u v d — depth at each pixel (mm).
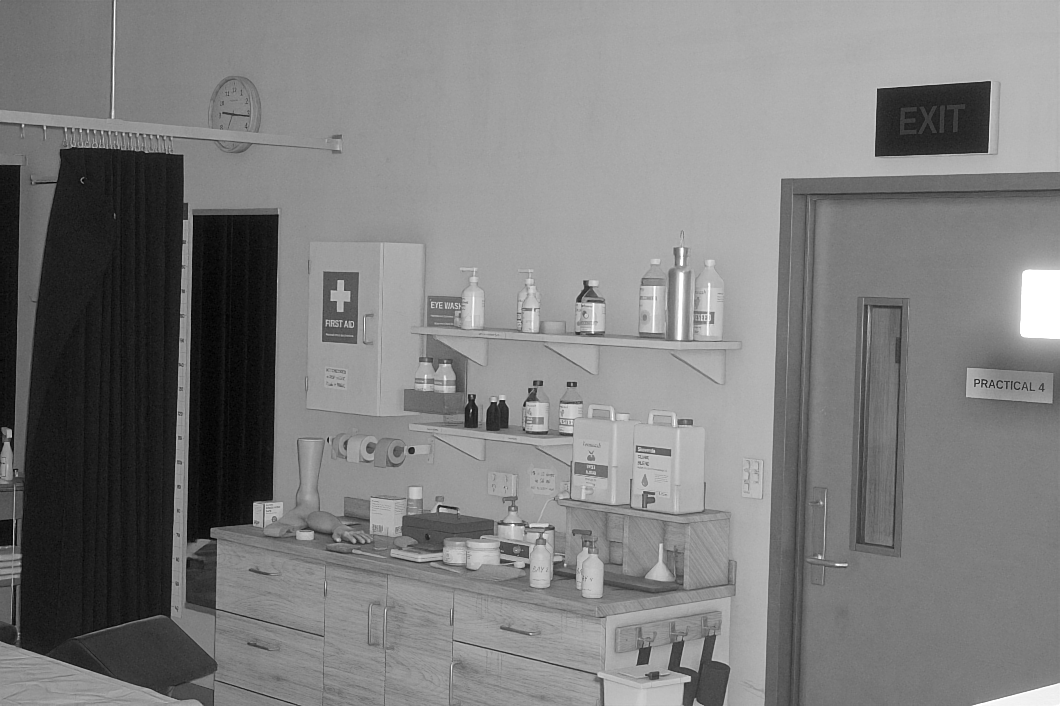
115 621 6166
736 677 5485
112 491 6142
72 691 4742
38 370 5965
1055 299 671
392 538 6245
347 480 6800
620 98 5799
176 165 6269
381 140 6642
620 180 5803
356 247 6424
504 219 6184
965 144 4853
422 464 6497
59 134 8251
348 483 6796
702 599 5375
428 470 6475
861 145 5145
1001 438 4934
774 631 5374
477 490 6293
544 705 5251
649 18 5709
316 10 6906
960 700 5033
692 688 5211
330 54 6848
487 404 6253
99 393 6077
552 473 6032
